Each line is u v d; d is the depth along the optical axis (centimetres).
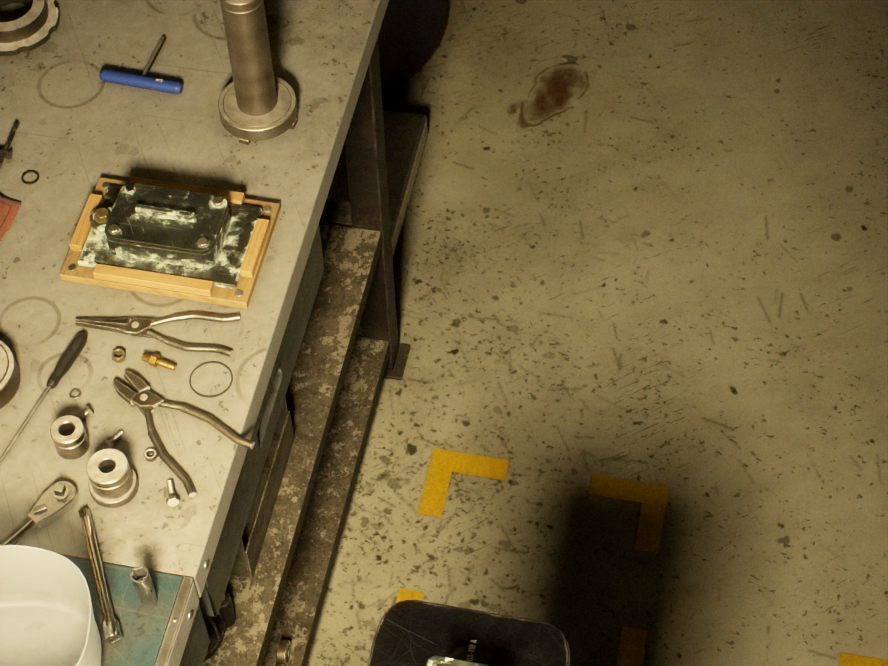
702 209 323.2
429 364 303.5
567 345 305.6
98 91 219.4
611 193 325.7
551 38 349.4
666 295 311.7
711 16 352.6
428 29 340.1
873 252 316.9
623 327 307.7
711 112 337.3
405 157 320.8
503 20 352.6
